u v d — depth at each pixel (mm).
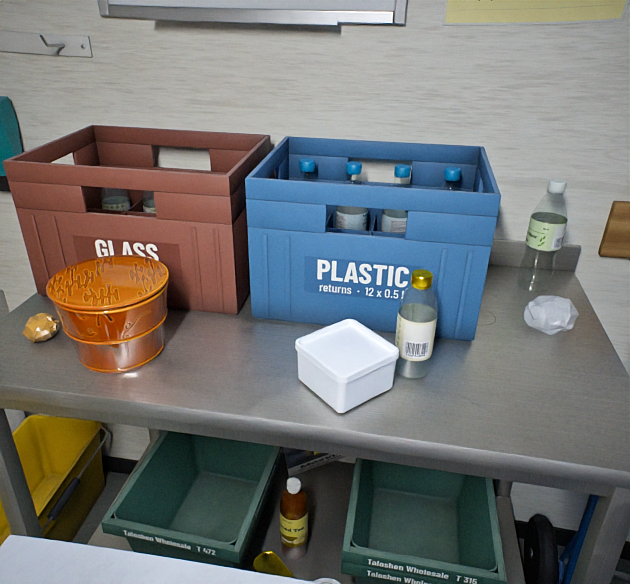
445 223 869
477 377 878
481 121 1123
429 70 1097
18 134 1304
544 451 741
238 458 1506
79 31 1189
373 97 1139
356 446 781
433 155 1109
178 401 820
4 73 1265
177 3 1114
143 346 872
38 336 938
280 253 948
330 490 1504
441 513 1399
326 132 1191
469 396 837
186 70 1184
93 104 1259
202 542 1114
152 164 1231
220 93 1194
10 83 1273
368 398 816
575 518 1573
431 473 1417
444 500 1433
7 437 978
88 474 1651
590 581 848
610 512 780
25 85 1268
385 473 1443
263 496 1236
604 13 1003
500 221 1212
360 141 1123
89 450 1635
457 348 948
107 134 1215
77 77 1237
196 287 1017
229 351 933
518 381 871
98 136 1221
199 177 913
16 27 1211
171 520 1406
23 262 1508
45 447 1758
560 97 1077
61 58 1223
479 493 1241
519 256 1217
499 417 797
